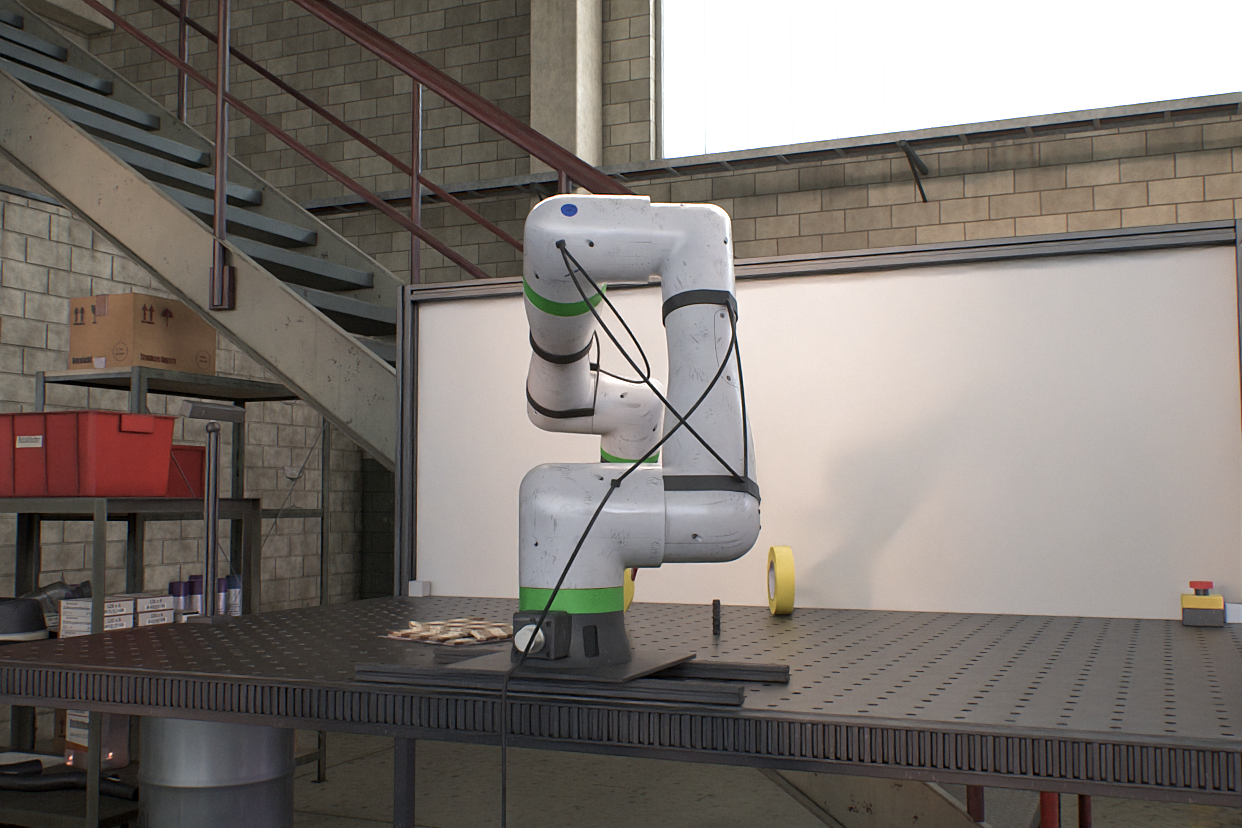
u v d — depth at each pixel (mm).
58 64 5584
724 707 1424
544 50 7211
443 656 1807
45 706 1835
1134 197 6235
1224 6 6216
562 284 1787
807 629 2262
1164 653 1903
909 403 2656
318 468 7540
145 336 4235
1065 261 2552
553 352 1955
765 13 7169
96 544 3212
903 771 1354
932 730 1305
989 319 2603
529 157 7609
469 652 1787
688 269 1741
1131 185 6244
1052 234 2526
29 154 4536
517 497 3004
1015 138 6107
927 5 6803
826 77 7004
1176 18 6301
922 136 6087
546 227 1740
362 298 5237
